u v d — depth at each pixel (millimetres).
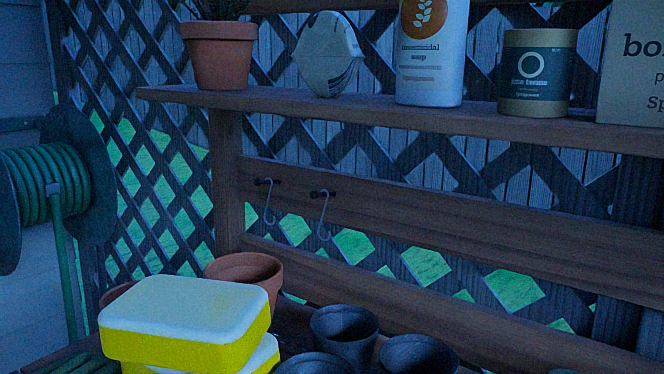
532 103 478
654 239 537
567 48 465
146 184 1207
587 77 594
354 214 773
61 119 1215
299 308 891
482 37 3163
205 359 531
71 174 1145
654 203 569
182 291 616
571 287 659
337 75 632
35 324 1437
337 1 712
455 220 673
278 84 4269
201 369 536
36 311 1429
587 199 622
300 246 950
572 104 617
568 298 661
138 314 562
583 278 589
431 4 522
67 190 1136
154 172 1190
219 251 953
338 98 648
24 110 1316
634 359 575
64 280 1135
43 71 1343
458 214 668
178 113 5173
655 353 583
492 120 464
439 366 640
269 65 4285
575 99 614
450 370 617
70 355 726
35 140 1353
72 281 1506
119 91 1193
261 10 800
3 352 1374
